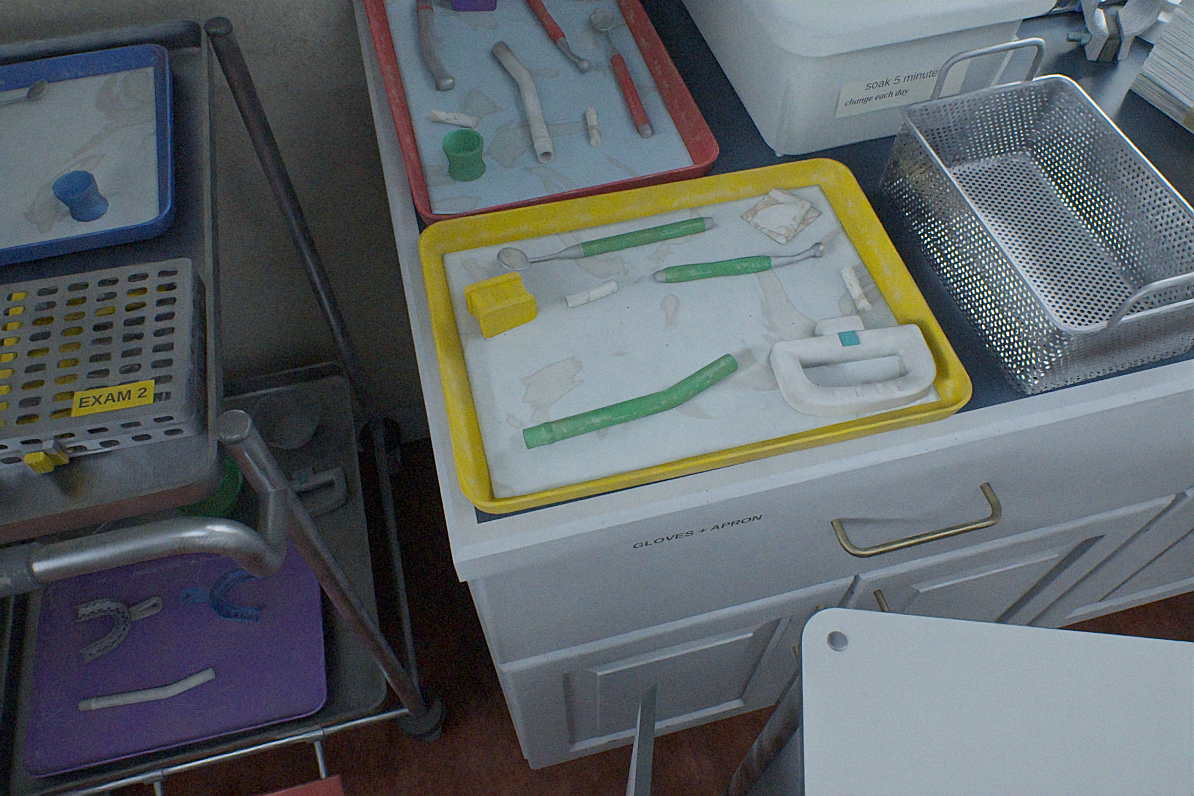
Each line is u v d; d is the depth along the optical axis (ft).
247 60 3.073
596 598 2.298
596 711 3.303
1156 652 1.618
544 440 1.869
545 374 2.004
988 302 1.996
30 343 2.063
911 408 1.957
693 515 1.897
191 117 2.676
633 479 1.805
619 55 2.590
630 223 2.267
